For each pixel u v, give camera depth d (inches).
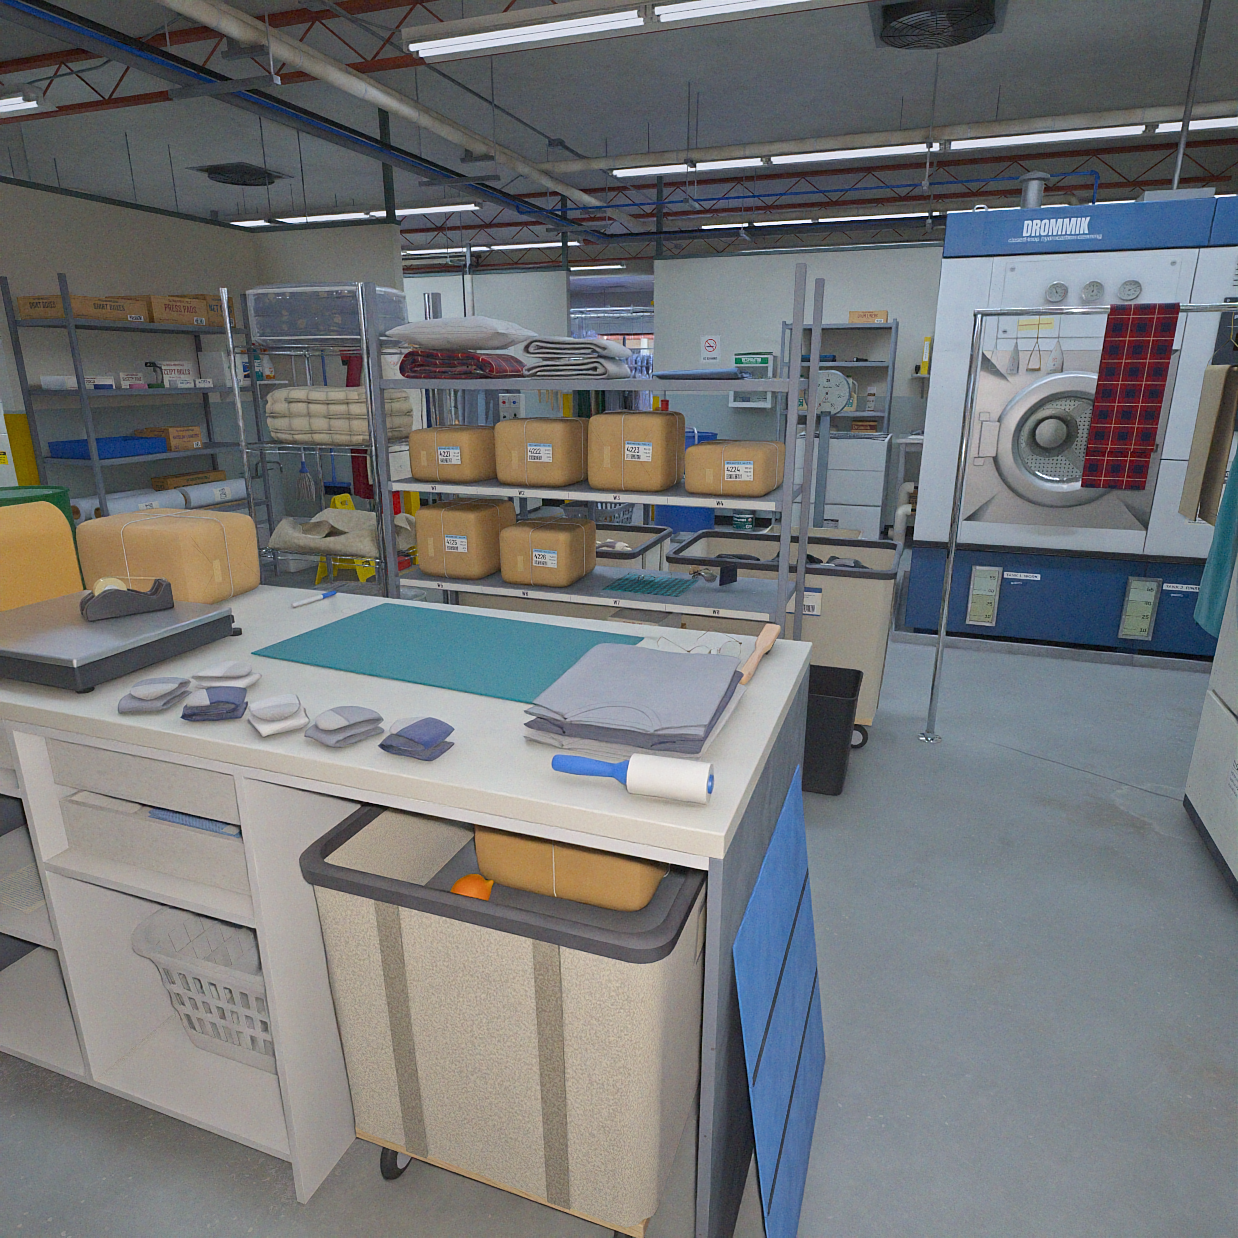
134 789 55.00
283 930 53.57
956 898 92.58
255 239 241.10
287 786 52.58
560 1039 47.66
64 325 179.12
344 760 46.25
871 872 97.39
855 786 117.58
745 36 181.44
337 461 252.44
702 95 220.20
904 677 159.44
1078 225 150.04
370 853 57.92
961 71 202.70
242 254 238.26
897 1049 71.97
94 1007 63.11
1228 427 104.95
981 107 230.36
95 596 61.49
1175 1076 69.19
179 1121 65.10
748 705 53.83
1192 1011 76.22
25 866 69.53
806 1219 57.55
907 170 302.54
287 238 237.43
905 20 174.65
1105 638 167.78
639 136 258.57
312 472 256.71
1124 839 104.23
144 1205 58.54
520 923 45.70
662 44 185.85
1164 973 81.03
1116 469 114.44
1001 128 192.12
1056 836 104.91
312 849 52.03
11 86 181.58
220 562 76.81
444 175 203.96
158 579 65.24
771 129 251.18
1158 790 116.40
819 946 84.87
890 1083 68.53
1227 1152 62.46
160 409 218.05
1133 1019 75.28
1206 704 103.32
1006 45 186.55
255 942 75.09
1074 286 153.07
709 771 41.11
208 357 215.86
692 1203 58.66
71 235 191.44
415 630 68.91
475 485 115.85
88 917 61.87
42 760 57.34
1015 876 96.61
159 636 59.18
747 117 239.30
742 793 42.65
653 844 40.30
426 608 75.26
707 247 466.93
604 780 43.97
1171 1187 59.79
